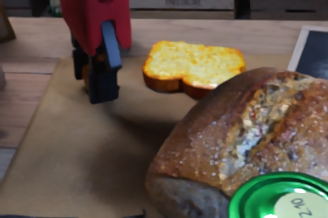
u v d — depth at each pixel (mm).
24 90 796
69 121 737
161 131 708
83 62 767
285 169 523
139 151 685
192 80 749
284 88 582
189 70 765
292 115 545
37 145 708
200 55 789
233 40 844
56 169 673
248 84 583
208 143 549
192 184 543
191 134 566
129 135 708
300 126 540
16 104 774
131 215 613
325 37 821
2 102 780
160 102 750
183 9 2220
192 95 749
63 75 814
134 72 805
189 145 558
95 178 657
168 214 573
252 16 2161
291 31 848
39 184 657
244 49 824
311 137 537
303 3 2100
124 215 614
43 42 884
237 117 553
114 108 749
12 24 932
